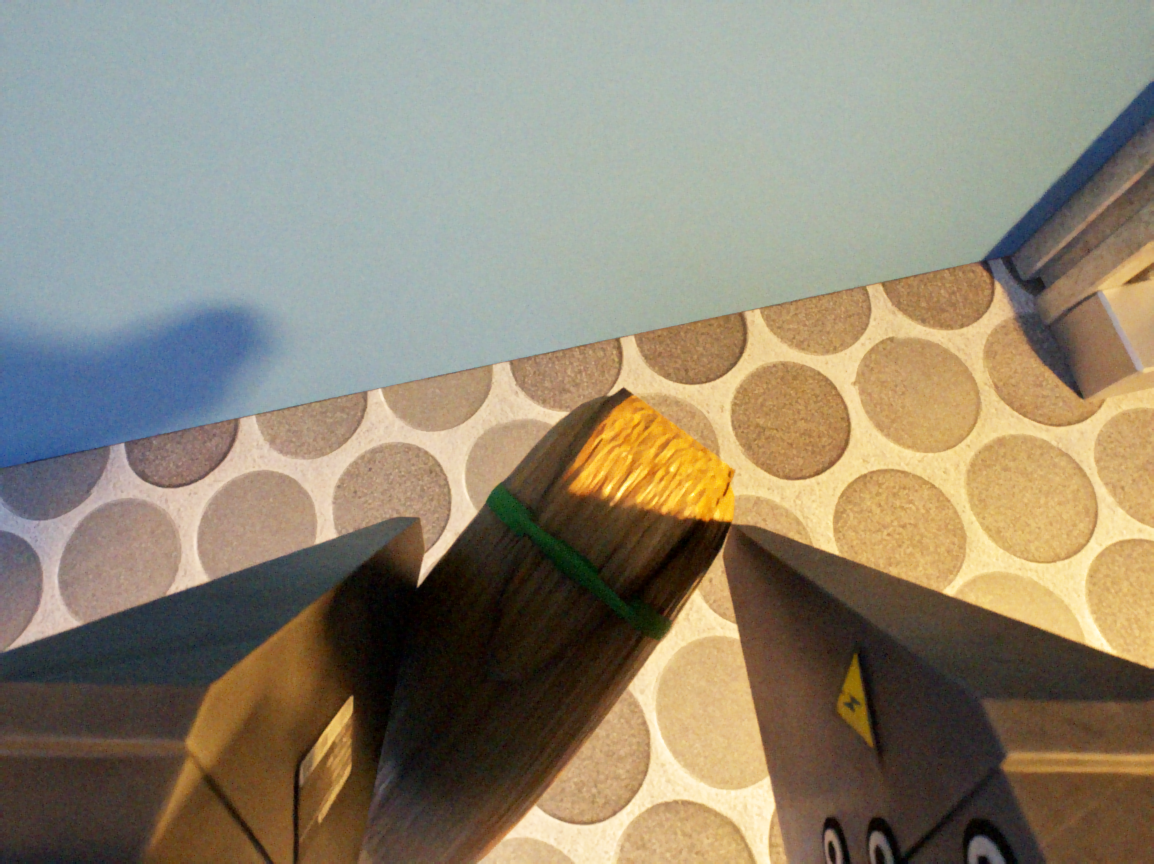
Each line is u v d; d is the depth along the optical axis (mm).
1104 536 293
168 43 147
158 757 56
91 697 58
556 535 132
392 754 132
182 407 304
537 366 329
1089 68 218
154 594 301
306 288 240
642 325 324
